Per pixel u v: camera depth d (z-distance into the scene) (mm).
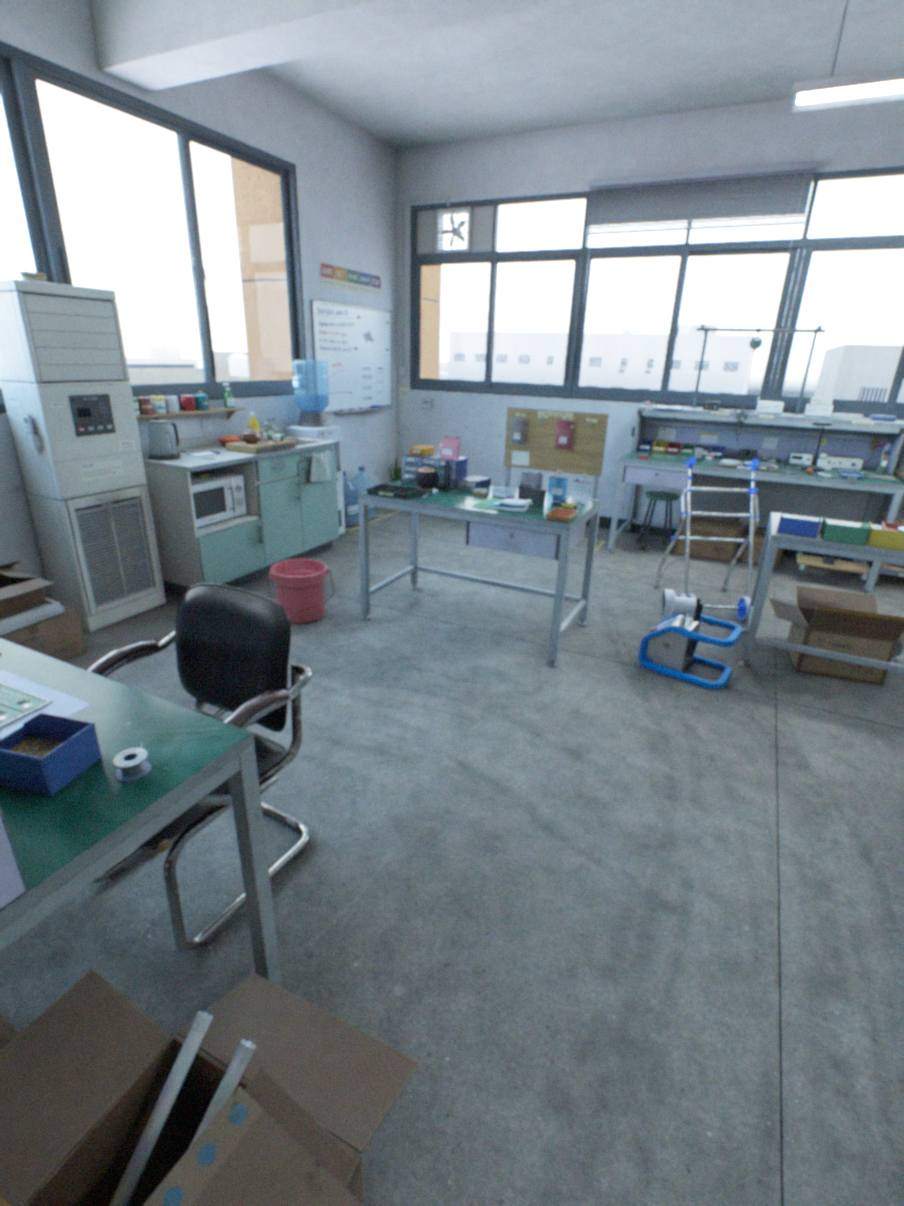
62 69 2935
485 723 2598
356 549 4837
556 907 1736
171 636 1858
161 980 1500
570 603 3904
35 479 3060
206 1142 842
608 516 5623
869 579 4170
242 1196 799
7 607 2733
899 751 2495
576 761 2371
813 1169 1182
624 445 5350
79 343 2951
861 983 1546
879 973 1573
